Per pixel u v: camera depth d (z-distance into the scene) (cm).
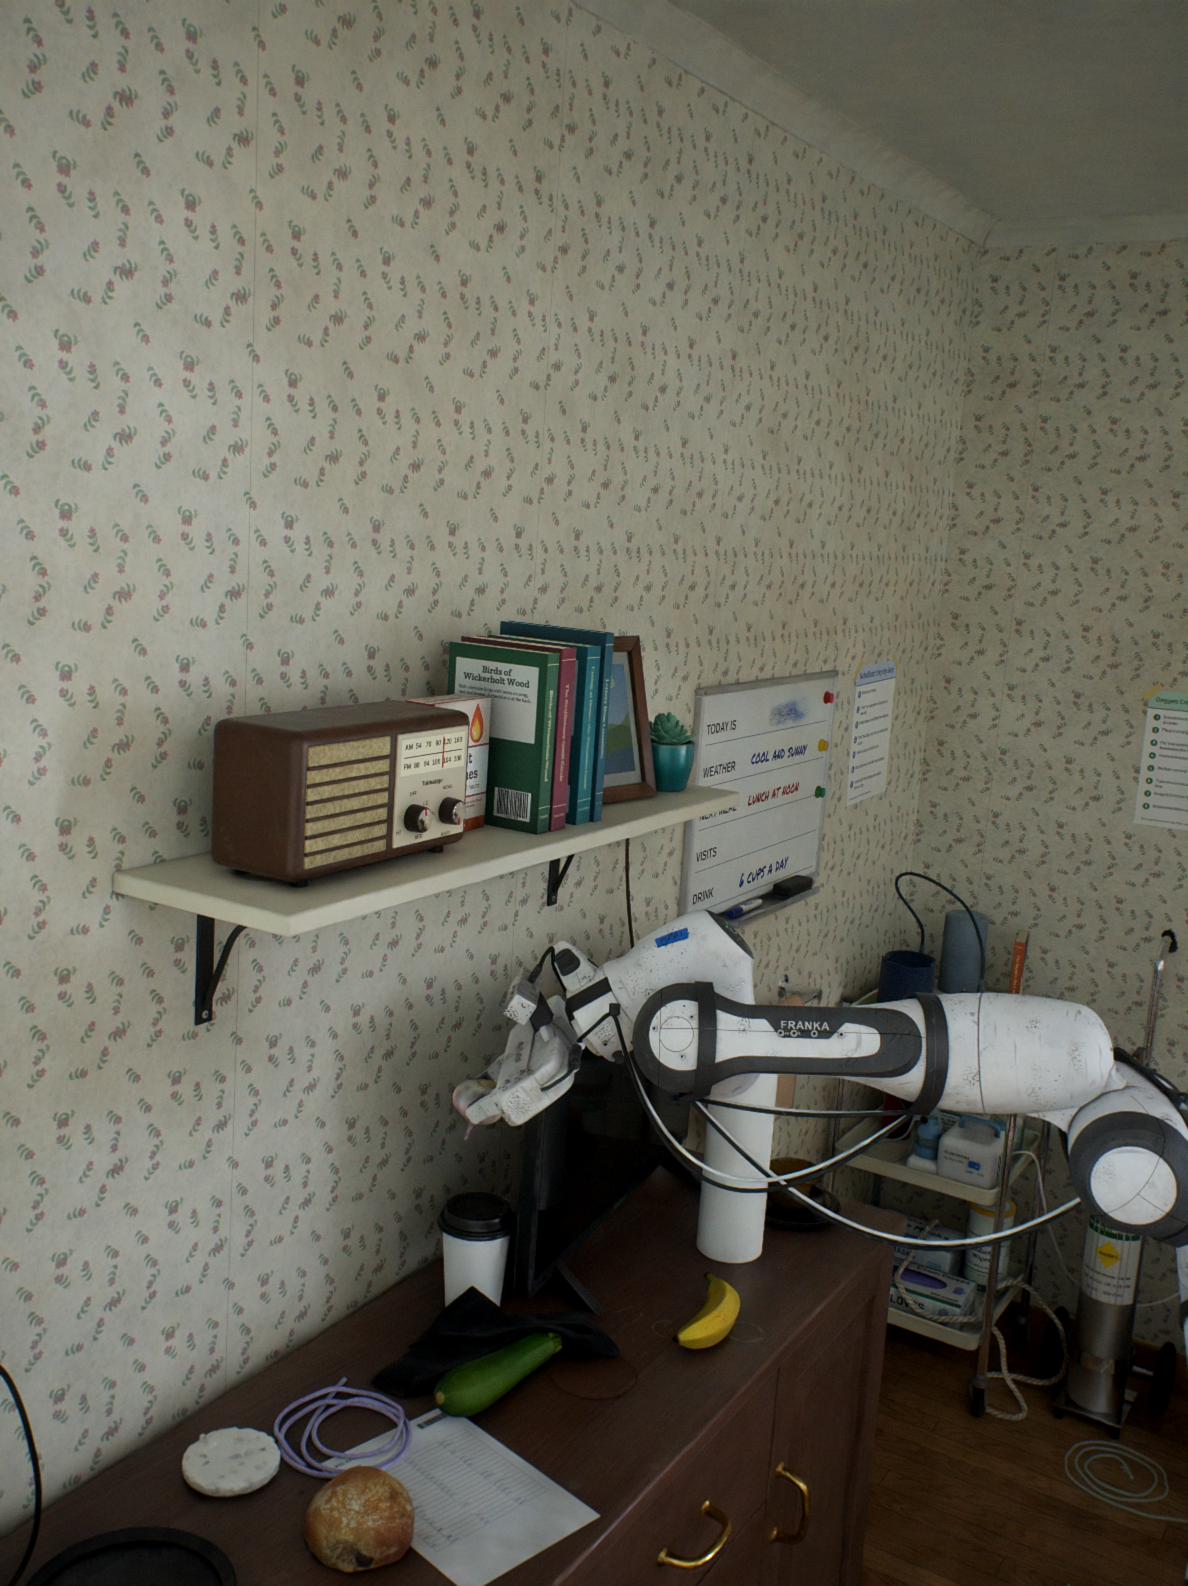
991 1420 312.7
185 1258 160.3
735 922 256.6
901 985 308.8
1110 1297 307.2
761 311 239.8
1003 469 324.2
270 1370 170.6
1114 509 313.6
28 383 127.7
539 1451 159.3
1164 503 308.6
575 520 202.8
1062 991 331.5
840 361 268.7
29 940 136.5
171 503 142.7
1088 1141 130.9
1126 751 318.3
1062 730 324.5
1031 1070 135.3
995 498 325.8
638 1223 211.3
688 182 214.5
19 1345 143.0
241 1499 148.9
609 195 197.9
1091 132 244.8
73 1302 147.9
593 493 205.7
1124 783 319.3
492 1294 183.1
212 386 144.9
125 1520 145.0
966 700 334.4
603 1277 195.9
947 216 298.9
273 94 146.0
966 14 193.6
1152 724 314.9
